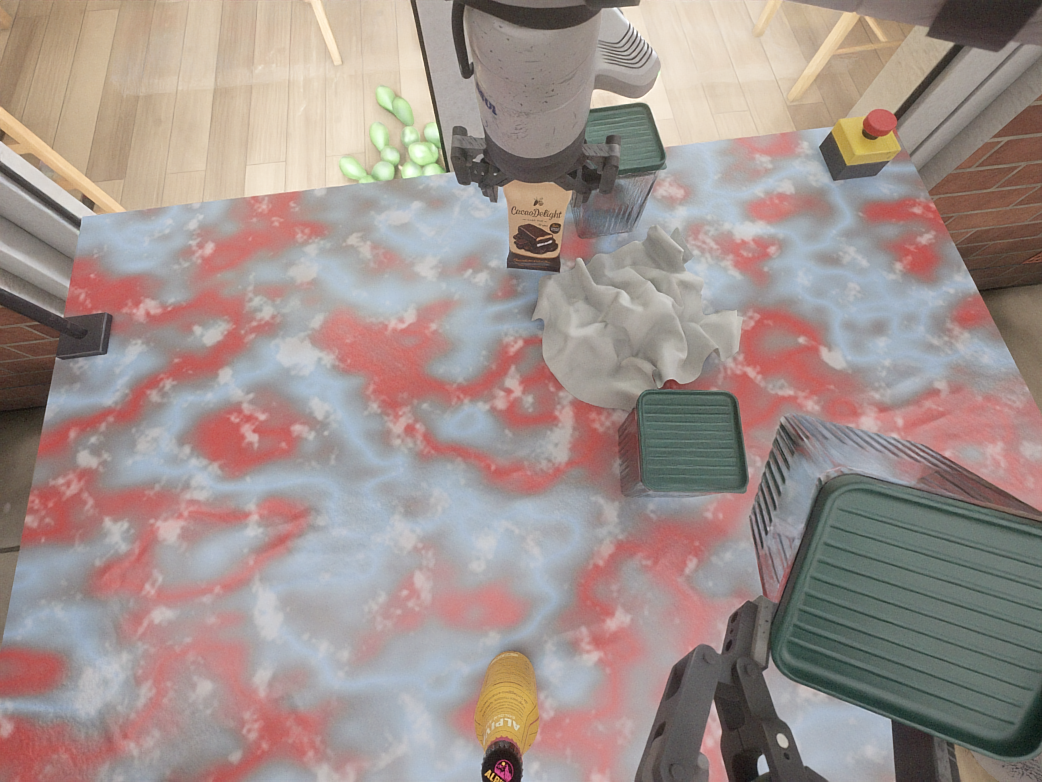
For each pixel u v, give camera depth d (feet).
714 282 2.214
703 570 1.815
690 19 6.213
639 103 1.967
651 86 1.029
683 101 5.761
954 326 2.129
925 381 2.048
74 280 2.254
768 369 2.073
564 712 1.671
